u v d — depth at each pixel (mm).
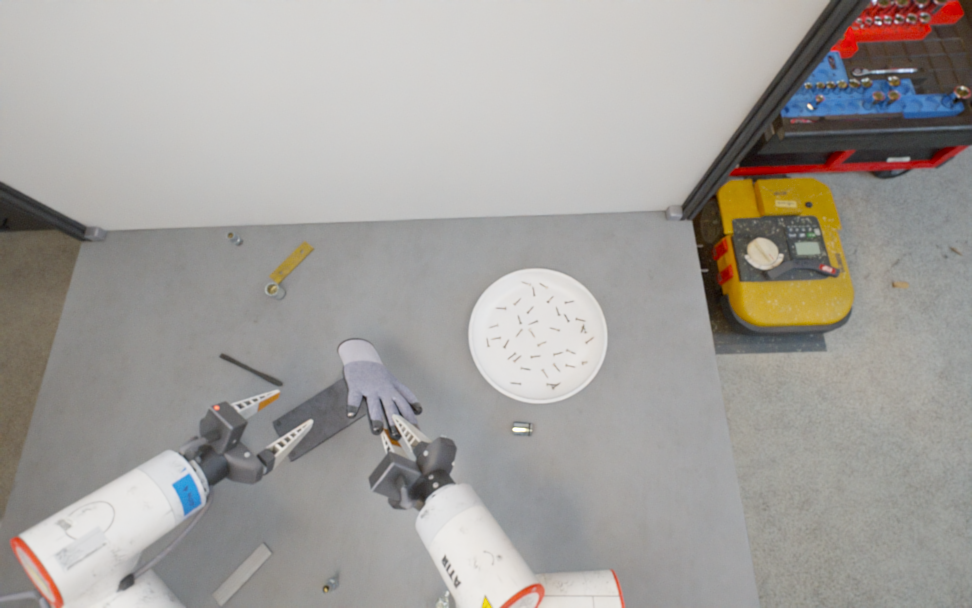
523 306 1039
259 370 1022
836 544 1501
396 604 870
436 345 1026
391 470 509
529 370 993
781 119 893
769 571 1483
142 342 1052
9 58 648
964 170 1912
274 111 759
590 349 1000
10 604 893
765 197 1636
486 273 1076
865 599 1450
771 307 1576
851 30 1005
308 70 679
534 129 816
